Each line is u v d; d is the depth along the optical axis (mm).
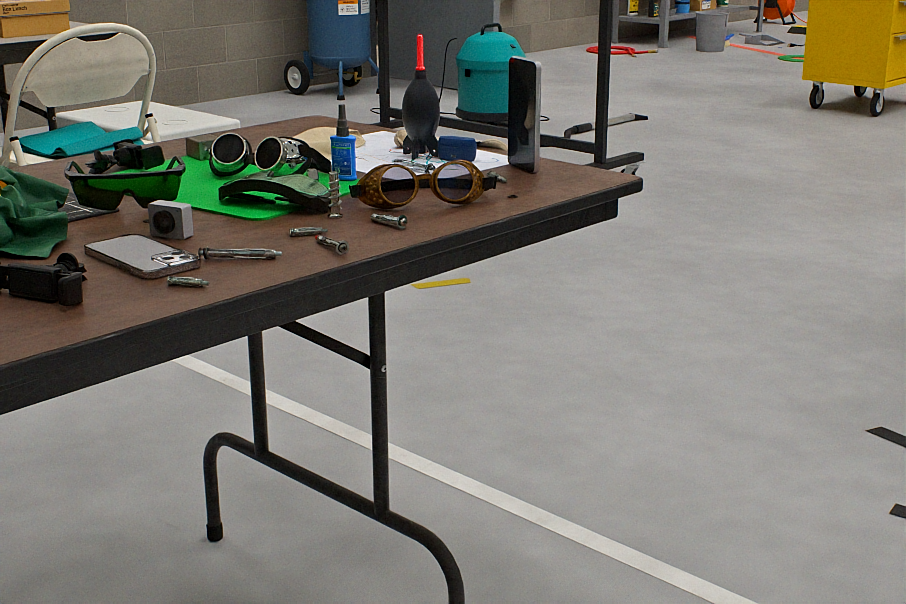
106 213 1597
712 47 8628
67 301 1233
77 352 1151
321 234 1506
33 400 1165
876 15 6076
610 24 4454
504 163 1883
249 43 6846
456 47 6991
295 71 6904
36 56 3103
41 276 1258
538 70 1762
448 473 2493
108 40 3237
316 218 1578
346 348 1790
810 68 6389
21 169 1849
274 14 6927
